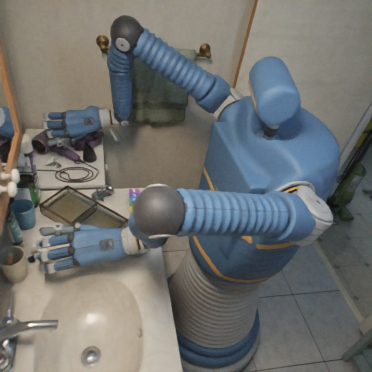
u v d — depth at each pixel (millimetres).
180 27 1569
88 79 1649
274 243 1110
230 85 1813
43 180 1498
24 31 1469
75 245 1017
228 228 756
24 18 1438
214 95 1251
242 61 1590
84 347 1151
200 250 1353
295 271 2340
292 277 2301
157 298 1148
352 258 2498
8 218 1104
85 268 1193
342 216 2754
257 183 1015
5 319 982
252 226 784
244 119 1148
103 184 1533
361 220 2801
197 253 1377
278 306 2130
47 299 1100
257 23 1490
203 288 1465
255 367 1855
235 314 1523
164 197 667
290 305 2148
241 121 1171
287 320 2073
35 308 1073
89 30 1508
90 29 1506
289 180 963
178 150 2039
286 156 978
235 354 1694
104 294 1225
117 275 1191
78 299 1206
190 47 1637
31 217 1247
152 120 1756
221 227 748
